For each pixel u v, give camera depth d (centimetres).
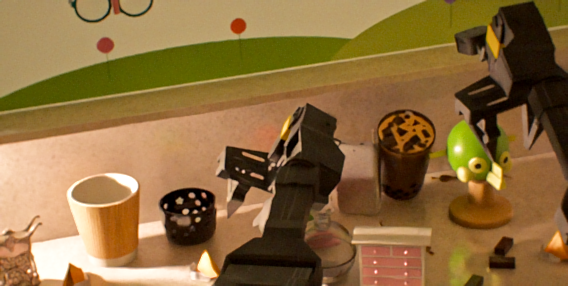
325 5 176.1
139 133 177.3
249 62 176.8
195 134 179.6
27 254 166.8
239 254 124.6
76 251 177.4
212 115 179.0
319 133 142.1
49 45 168.2
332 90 173.2
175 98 171.6
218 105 169.7
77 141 175.3
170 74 174.5
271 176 150.6
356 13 177.9
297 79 175.2
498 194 185.2
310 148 139.2
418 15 180.5
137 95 173.4
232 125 180.5
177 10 170.8
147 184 181.1
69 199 168.9
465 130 173.4
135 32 170.6
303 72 177.4
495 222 175.5
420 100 186.8
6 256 165.8
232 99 170.0
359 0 177.2
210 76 176.2
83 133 175.1
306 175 135.6
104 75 172.1
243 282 118.0
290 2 174.6
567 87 138.9
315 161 137.8
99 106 170.7
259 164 152.8
